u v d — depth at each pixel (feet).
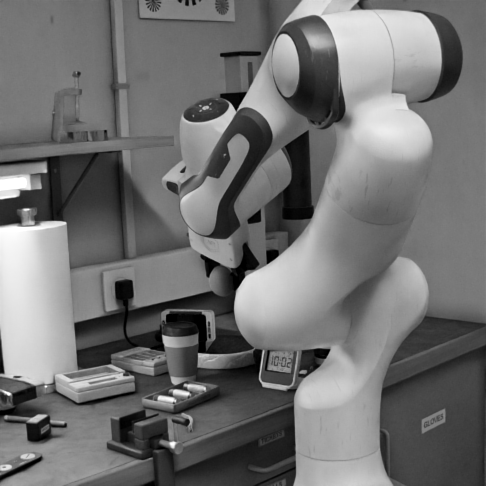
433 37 3.390
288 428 5.315
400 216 3.463
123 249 6.919
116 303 6.664
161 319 6.658
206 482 4.874
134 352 6.175
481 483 6.978
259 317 3.802
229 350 6.286
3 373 5.922
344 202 3.463
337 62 3.243
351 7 3.574
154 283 6.948
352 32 3.280
